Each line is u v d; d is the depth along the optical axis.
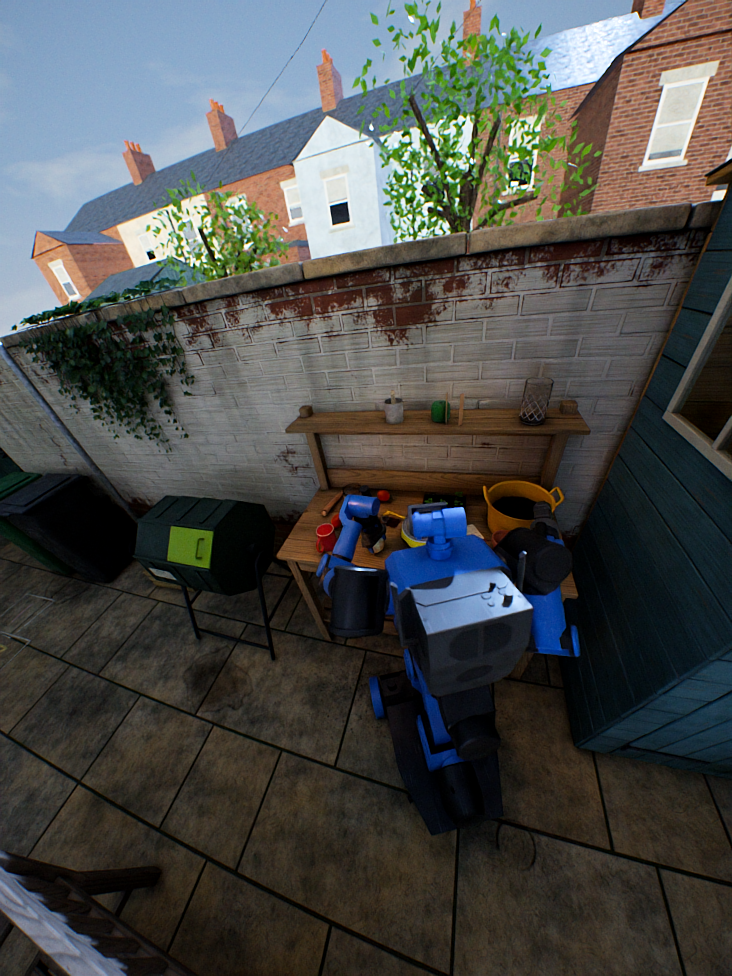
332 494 1.645
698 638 0.707
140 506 2.563
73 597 2.480
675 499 0.829
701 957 0.837
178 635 2.068
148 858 1.197
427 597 0.569
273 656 1.823
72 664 1.985
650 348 0.960
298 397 1.451
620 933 0.904
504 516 1.134
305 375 1.365
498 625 0.510
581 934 0.917
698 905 0.917
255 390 1.486
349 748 1.442
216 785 1.382
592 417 1.155
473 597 0.551
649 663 0.875
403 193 5.532
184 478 2.120
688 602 0.750
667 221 0.740
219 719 1.614
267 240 5.595
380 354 1.219
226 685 1.758
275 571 2.423
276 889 1.095
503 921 0.966
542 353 1.060
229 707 1.658
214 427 1.724
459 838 1.149
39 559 2.622
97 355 1.598
